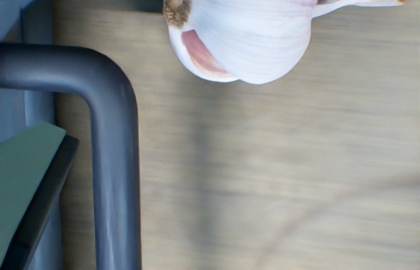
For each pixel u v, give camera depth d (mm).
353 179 343
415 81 329
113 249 317
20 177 106
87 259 382
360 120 338
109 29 357
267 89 345
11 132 330
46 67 309
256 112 348
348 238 349
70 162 119
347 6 330
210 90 351
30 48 313
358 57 333
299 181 349
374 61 331
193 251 368
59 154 119
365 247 348
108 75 306
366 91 335
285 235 356
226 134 353
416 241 342
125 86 308
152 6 350
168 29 350
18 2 327
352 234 348
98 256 321
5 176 104
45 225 118
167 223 368
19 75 312
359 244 348
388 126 335
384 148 337
